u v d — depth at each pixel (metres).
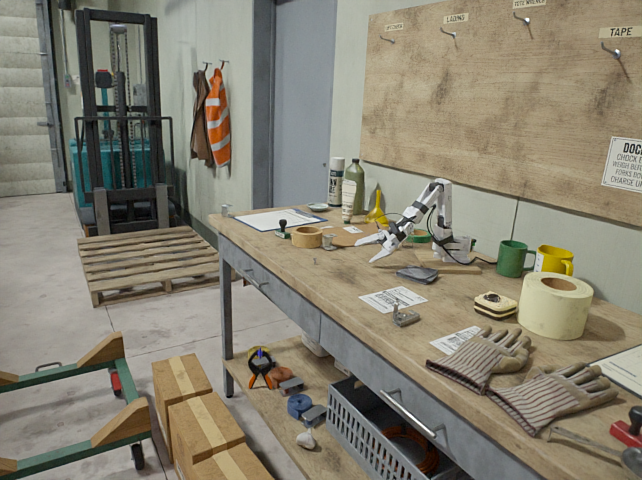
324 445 1.525
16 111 5.381
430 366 0.836
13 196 5.652
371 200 2.022
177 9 4.146
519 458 0.667
